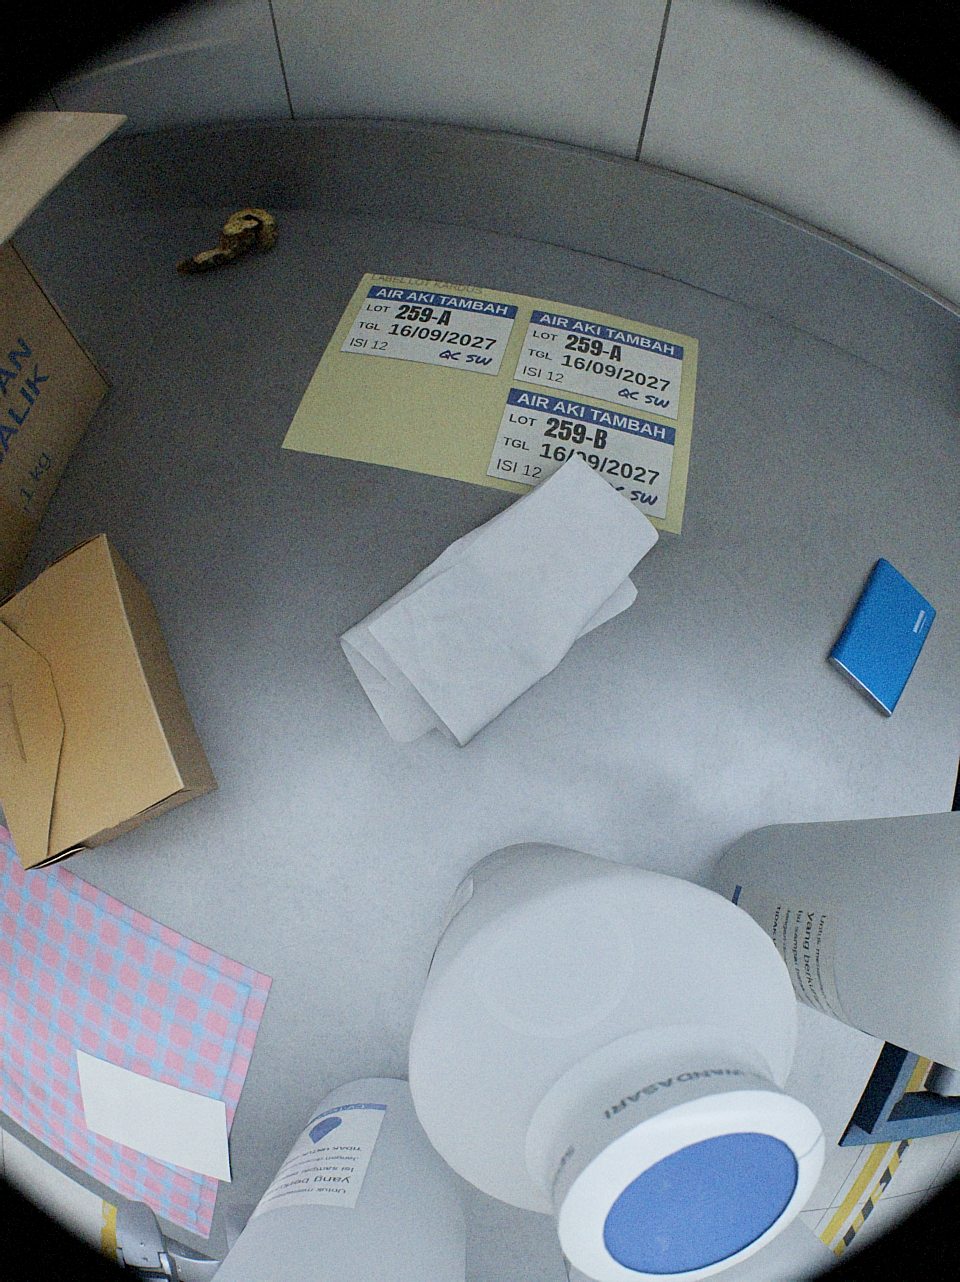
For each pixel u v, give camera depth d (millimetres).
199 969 284
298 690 322
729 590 337
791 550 344
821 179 271
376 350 373
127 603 274
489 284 390
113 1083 260
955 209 230
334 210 414
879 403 375
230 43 257
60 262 416
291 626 330
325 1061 274
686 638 330
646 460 354
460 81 287
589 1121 64
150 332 384
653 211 342
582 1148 59
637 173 315
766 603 335
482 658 309
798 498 352
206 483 351
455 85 291
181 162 367
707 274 378
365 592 335
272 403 365
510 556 328
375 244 401
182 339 381
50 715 251
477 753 315
